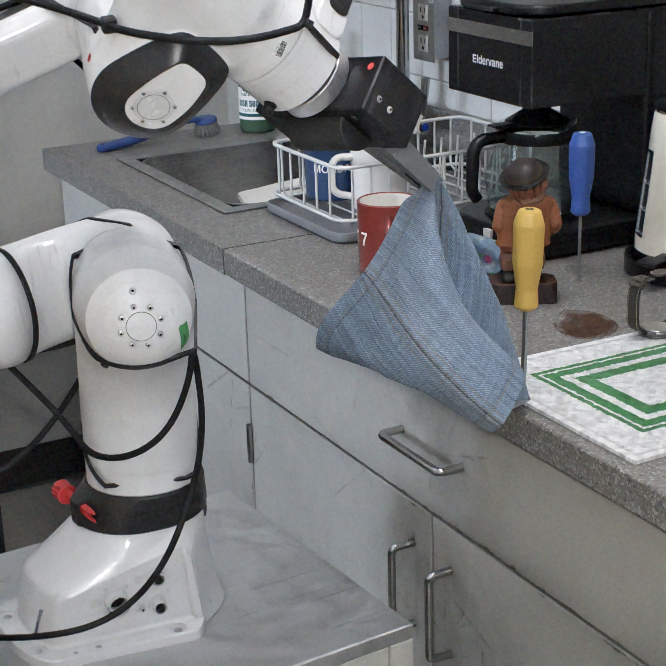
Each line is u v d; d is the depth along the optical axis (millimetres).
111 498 1435
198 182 2728
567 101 1948
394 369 1403
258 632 1465
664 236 1882
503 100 1975
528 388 1565
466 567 1727
